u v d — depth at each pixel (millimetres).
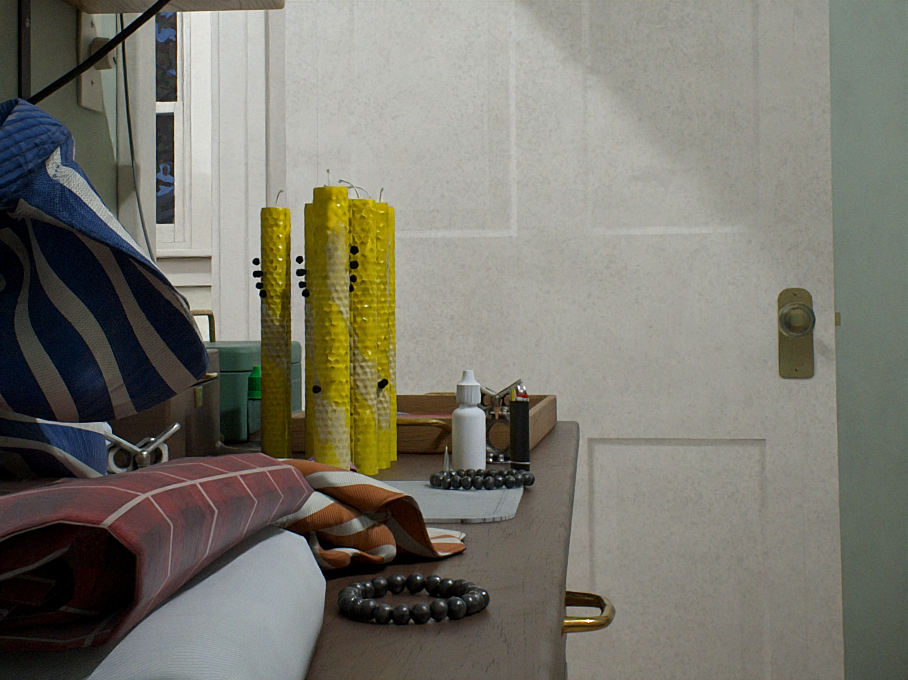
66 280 555
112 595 433
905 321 2744
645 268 2631
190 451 1269
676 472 2611
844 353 2752
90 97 1673
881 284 2750
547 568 773
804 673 2564
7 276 579
